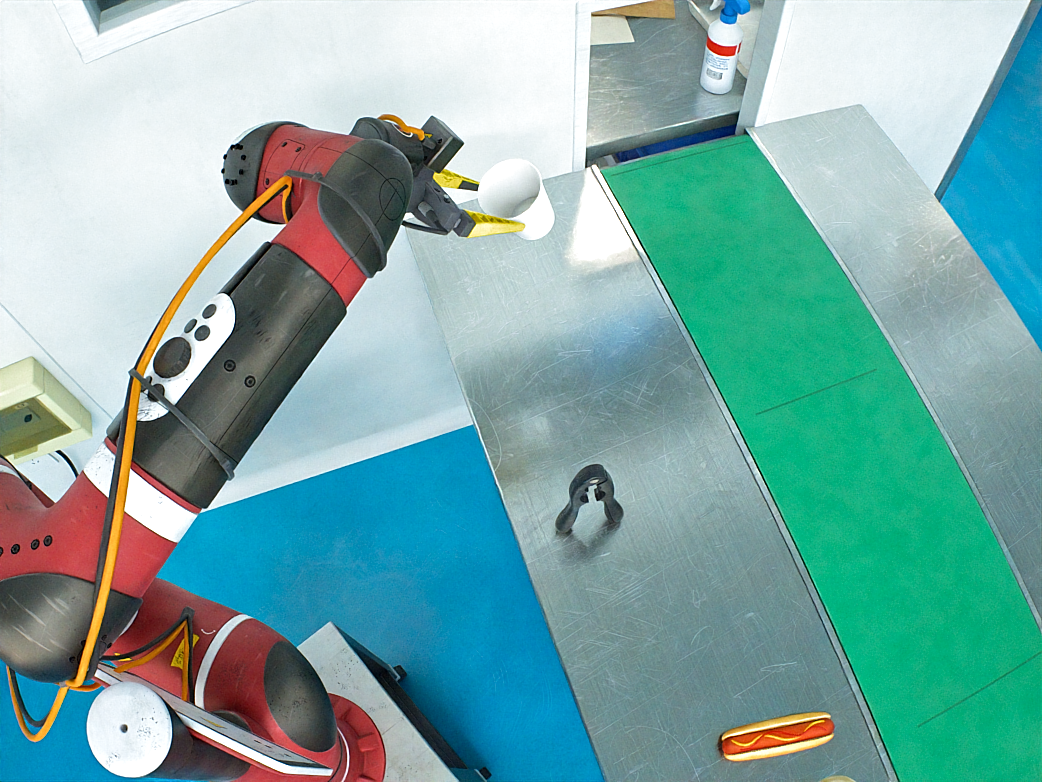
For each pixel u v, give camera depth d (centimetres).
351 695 114.9
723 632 98.7
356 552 185.1
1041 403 111.1
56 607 46.0
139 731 56.2
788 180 133.6
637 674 96.8
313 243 54.7
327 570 183.3
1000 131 244.2
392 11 96.1
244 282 53.3
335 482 193.7
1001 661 93.1
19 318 116.9
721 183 133.3
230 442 52.4
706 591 101.3
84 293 118.8
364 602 179.4
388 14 96.3
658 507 107.1
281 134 63.2
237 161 63.8
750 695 94.6
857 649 96.0
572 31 108.7
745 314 120.6
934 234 127.3
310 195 56.5
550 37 108.5
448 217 79.8
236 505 191.8
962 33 131.7
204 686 80.0
